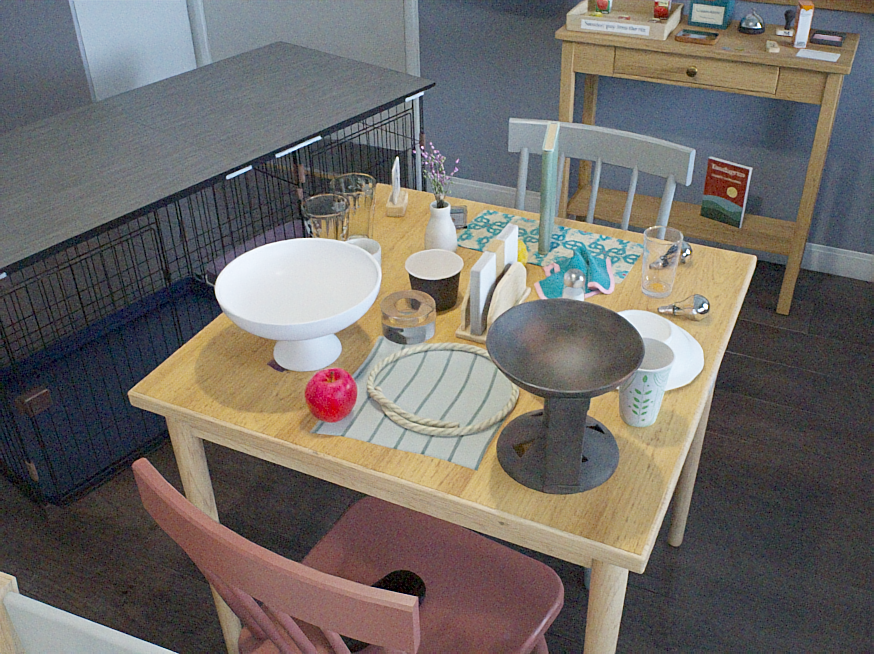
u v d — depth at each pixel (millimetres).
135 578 2018
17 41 3299
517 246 1598
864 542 2055
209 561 1025
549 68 3099
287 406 1339
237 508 2191
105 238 3349
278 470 2299
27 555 2078
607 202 3057
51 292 3041
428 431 1272
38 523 2162
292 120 2436
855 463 2270
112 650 882
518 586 1410
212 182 2187
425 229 1785
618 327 1185
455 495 1180
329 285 1452
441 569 1442
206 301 2966
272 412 1328
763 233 2857
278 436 1283
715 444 2343
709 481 2232
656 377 1222
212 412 1331
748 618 1892
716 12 2628
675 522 2017
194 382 1392
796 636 1851
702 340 1454
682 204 3034
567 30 2666
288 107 2517
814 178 2566
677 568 2008
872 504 2152
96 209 2021
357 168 3662
